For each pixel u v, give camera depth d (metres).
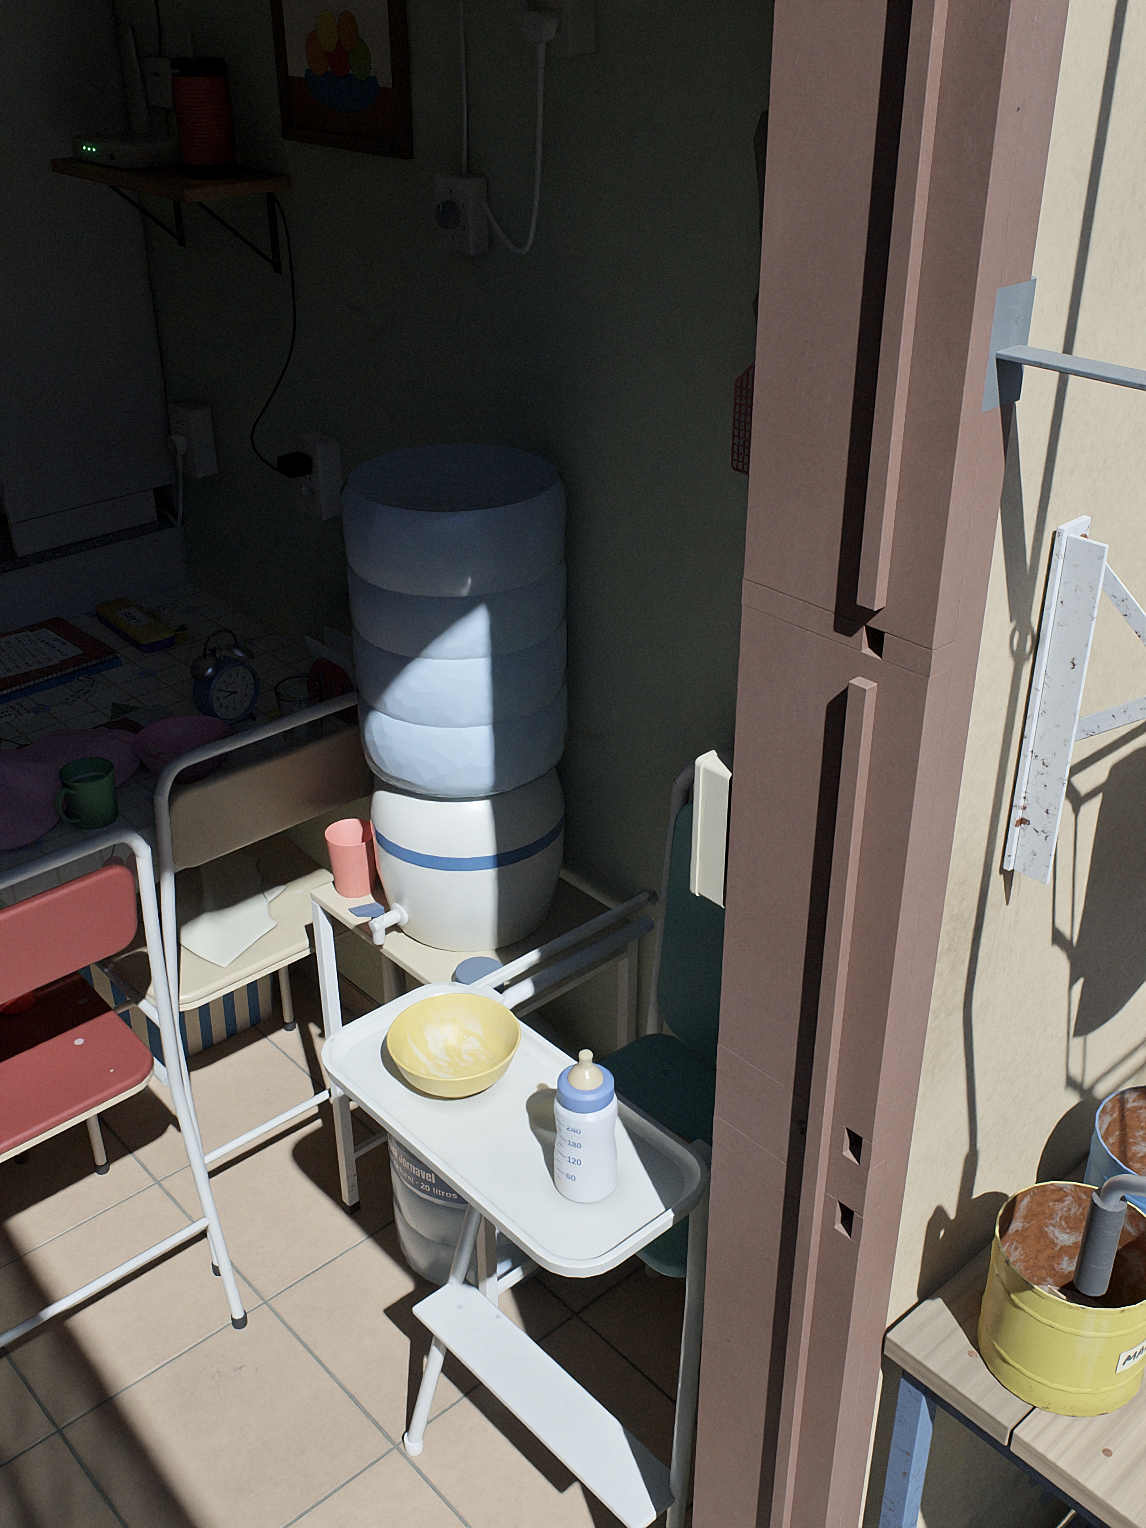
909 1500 1.313
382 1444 2.063
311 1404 2.119
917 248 0.822
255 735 1.991
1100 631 1.069
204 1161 2.247
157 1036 2.687
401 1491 2.001
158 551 2.713
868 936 1.035
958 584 0.904
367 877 2.112
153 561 2.713
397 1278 2.313
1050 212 0.840
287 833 2.831
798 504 0.954
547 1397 1.761
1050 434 0.926
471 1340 1.832
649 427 1.748
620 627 1.905
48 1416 2.107
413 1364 2.176
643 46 1.568
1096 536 1.014
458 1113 1.537
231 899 2.382
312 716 2.042
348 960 2.816
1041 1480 1.173
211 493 2.615
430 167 1.887
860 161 0.837
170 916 2.041
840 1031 1.087
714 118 1.529
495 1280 2.139
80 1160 2.537
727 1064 1.204
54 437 2.507
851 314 0.876
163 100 2.268
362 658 1.840
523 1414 1.741
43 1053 2.071
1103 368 0.810
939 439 0.859
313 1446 2.061
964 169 0.791
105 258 2.456
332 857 2.094
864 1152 1.114
